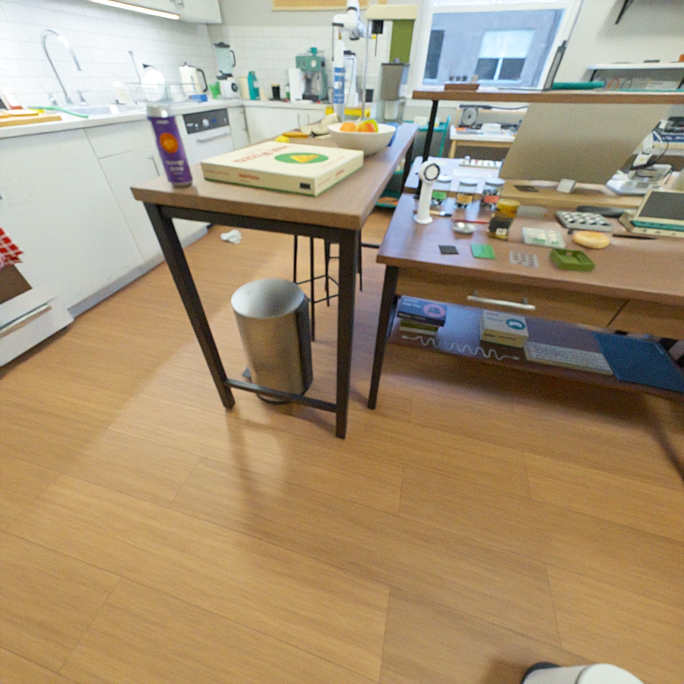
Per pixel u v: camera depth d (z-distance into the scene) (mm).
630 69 2505
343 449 1220
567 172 1274
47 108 1655
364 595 886
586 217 1047
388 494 1094
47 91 1863
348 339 883
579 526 1033
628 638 838
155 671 775
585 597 897
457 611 865
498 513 1056
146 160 2012
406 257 841
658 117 1050
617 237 963
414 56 2780
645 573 945
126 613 853
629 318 799
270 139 1284
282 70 3105
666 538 1016
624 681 592
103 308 1902
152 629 830
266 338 1110
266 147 937
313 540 984
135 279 2167
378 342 1094
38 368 1521
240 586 897
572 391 1469
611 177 1252
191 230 2511
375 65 2888
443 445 1242
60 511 1041
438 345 1327
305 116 2766
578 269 791
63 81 2029
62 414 1325
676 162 2772
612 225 995
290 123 2833
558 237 959
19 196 1438
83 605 866
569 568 947
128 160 1897
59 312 1647
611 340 1367
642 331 812
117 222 1900
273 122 2867
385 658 795
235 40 3062
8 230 1383
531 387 1482
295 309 1095
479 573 930
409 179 1380
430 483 1126
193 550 961
